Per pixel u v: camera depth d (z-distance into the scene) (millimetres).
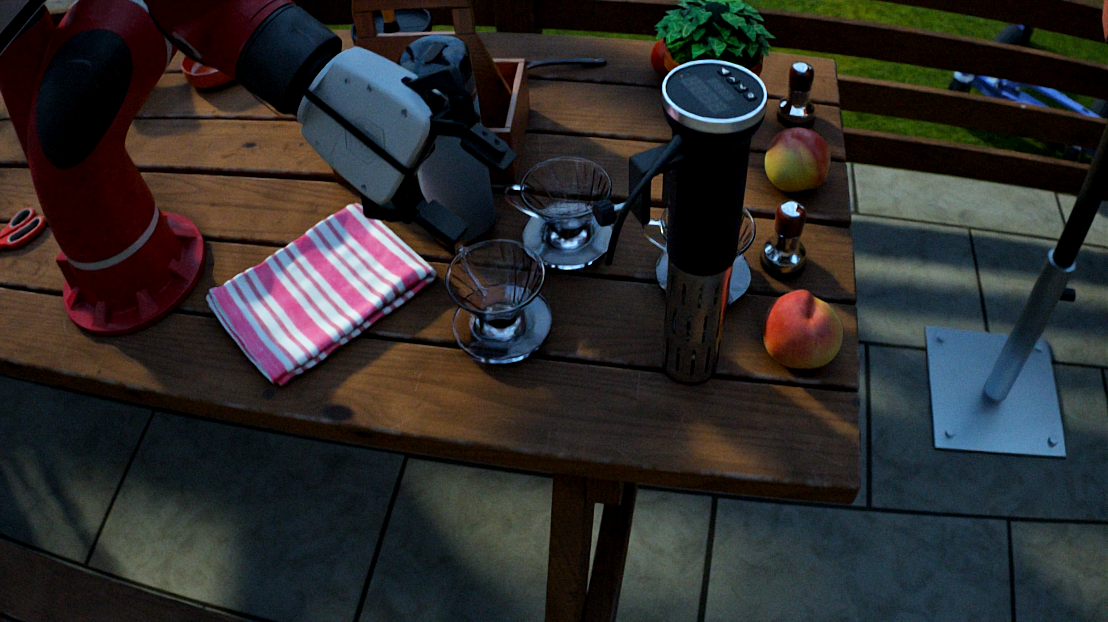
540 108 1223
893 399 1743
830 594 1483
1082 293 1881
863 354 1824
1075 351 1773
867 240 2039
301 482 1716
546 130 1193
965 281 1934
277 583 1571
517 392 916
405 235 1077
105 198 896
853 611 1456
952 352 1794
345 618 1521
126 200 933
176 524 1661
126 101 825
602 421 886
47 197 864
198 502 1693
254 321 985
